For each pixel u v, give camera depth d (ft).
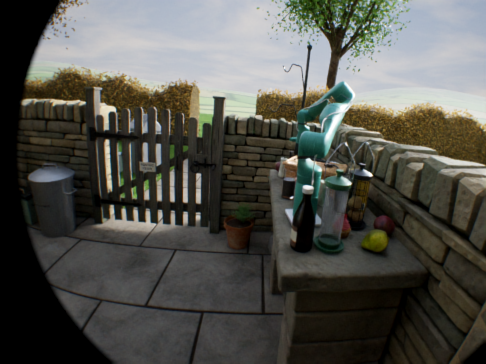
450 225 2.249
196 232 6.969
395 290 2.476
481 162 21.449
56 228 5.438
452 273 2.001
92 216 6.763
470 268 1.830
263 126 6.752
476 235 1.810
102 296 4.110
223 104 6.274
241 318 4.249
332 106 3.226
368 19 26.410
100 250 5.438
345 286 2.111
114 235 6.161
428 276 2.377
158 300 4.347
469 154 20.775
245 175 7.019
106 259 5.175
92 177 6.281
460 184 2.054
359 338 2.610
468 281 1.817
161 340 3.523
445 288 2.048
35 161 6.197
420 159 2.967
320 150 2.668
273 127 6.767
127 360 2.974
